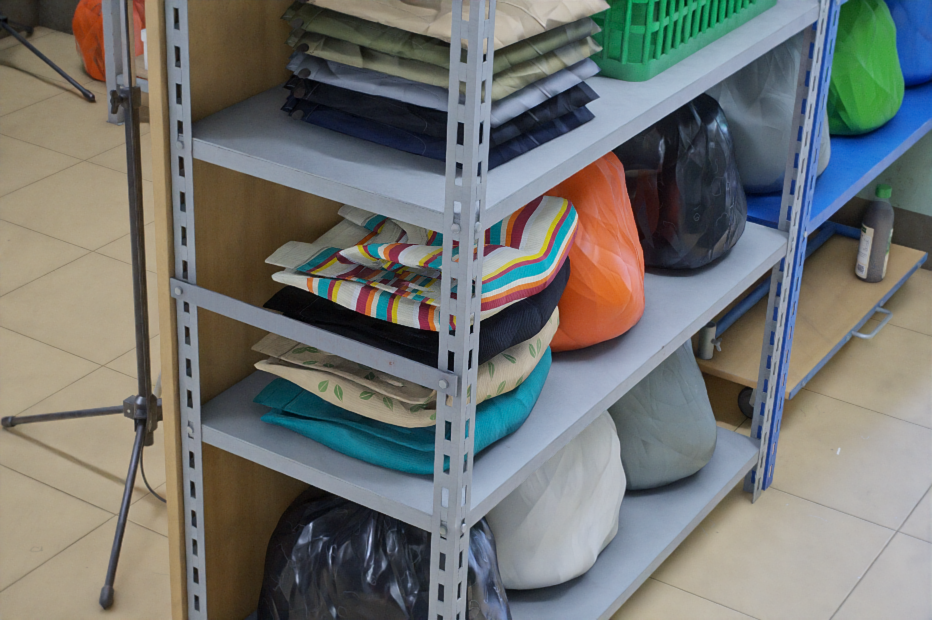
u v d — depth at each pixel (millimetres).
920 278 4270
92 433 3493
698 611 3056
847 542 3261
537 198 2475
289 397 2527
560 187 2624
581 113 2389
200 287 2364
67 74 5107
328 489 2394
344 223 2543
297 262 2402
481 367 2358
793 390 3491
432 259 2288
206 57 2328
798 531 3286
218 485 2635
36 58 5400
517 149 2274
